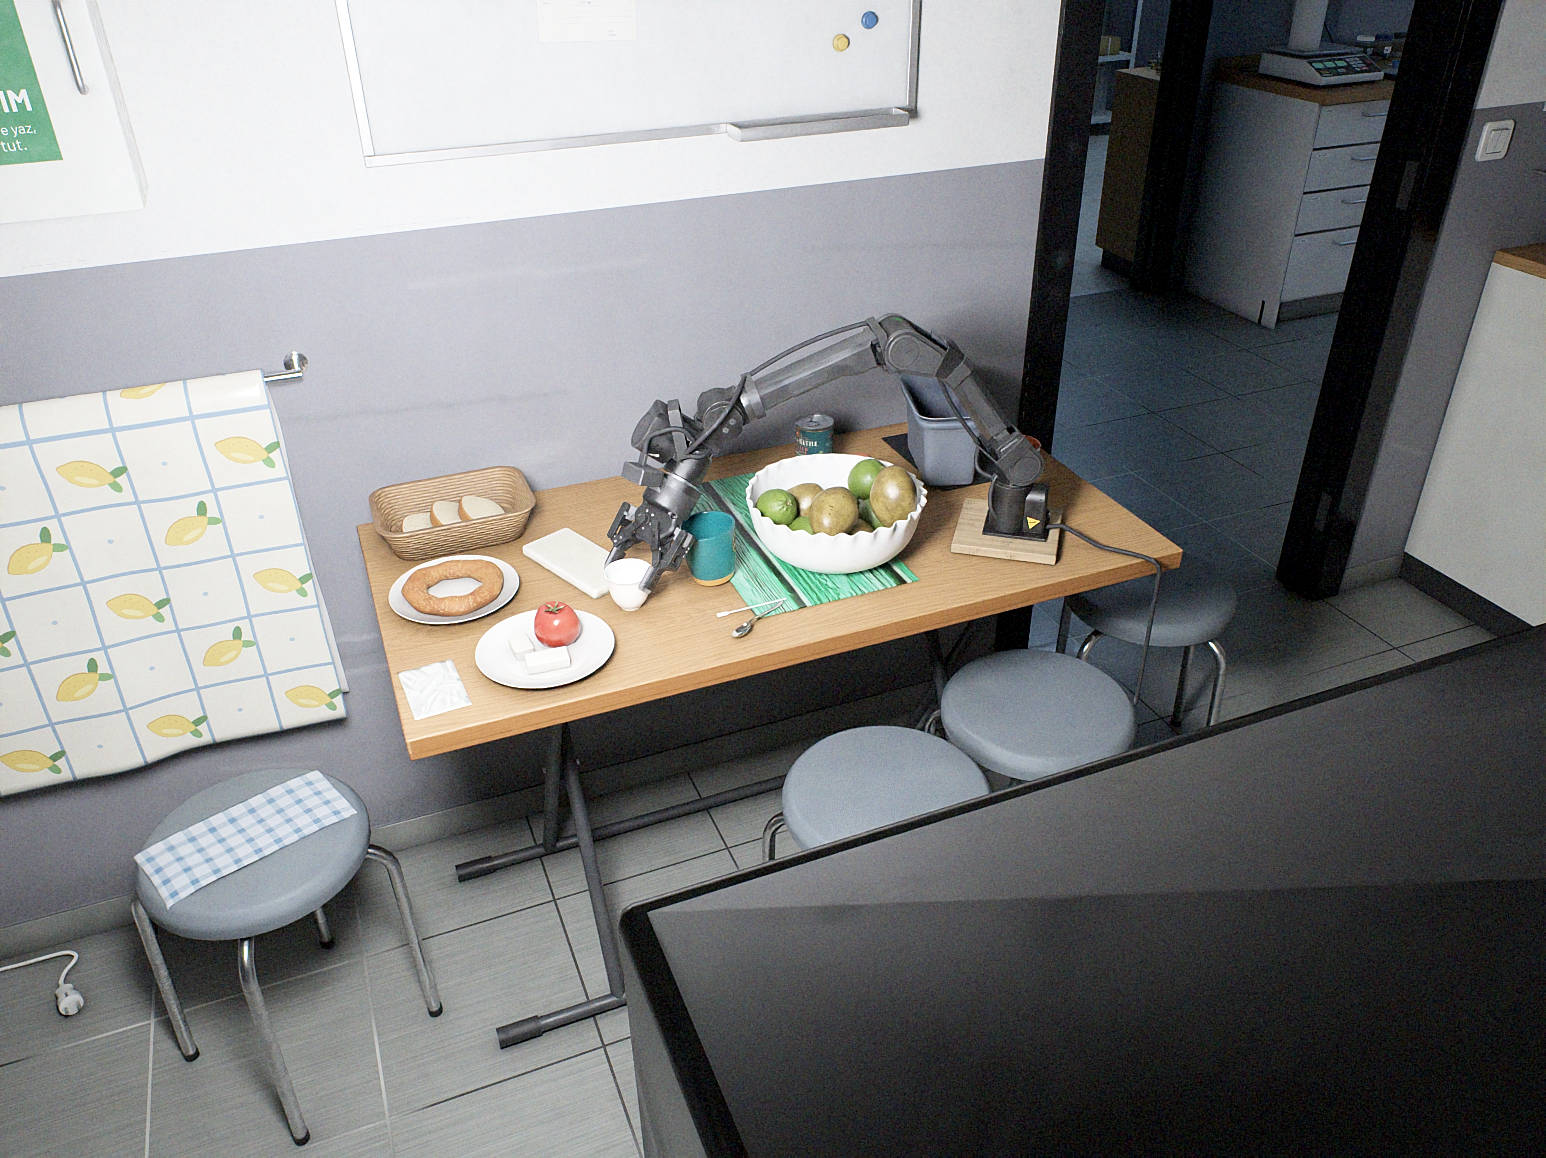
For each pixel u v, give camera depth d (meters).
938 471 2.047
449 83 1.730
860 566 1.766
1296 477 3.699
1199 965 0.081
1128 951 0.085
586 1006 2.012
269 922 1.658
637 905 0.127
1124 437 3.961
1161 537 1.916
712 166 1.950
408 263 1.841
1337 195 4.605
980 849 0.116
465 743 1.538
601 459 2.129
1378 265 2.685
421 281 1.861
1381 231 2.645
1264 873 0.084
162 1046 1.988
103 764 1.942
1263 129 4.630
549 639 1.636
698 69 1.855
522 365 1.989
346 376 1.887
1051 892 0.093
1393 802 0.095
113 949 2.165
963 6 1.981
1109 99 8.238
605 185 1.898
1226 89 4.763
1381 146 2.621
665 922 0.123
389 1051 1.974
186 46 1.597
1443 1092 0.068
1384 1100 0.070
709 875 2.302
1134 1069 0.081
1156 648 2.928
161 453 1.751
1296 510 3.074
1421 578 3.126
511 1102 1.891
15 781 1.907
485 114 1.769
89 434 1.707
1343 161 4.536
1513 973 0.068
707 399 1.703
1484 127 2.547
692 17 1.814
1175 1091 0.079
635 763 2.493
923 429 2.011
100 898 2.170
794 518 1.820
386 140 1.734
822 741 1.938
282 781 1.868
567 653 1.621
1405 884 0.074
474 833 2.408
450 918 2.217
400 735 2.247
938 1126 0.090
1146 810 0.115
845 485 1.958
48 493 1.720
